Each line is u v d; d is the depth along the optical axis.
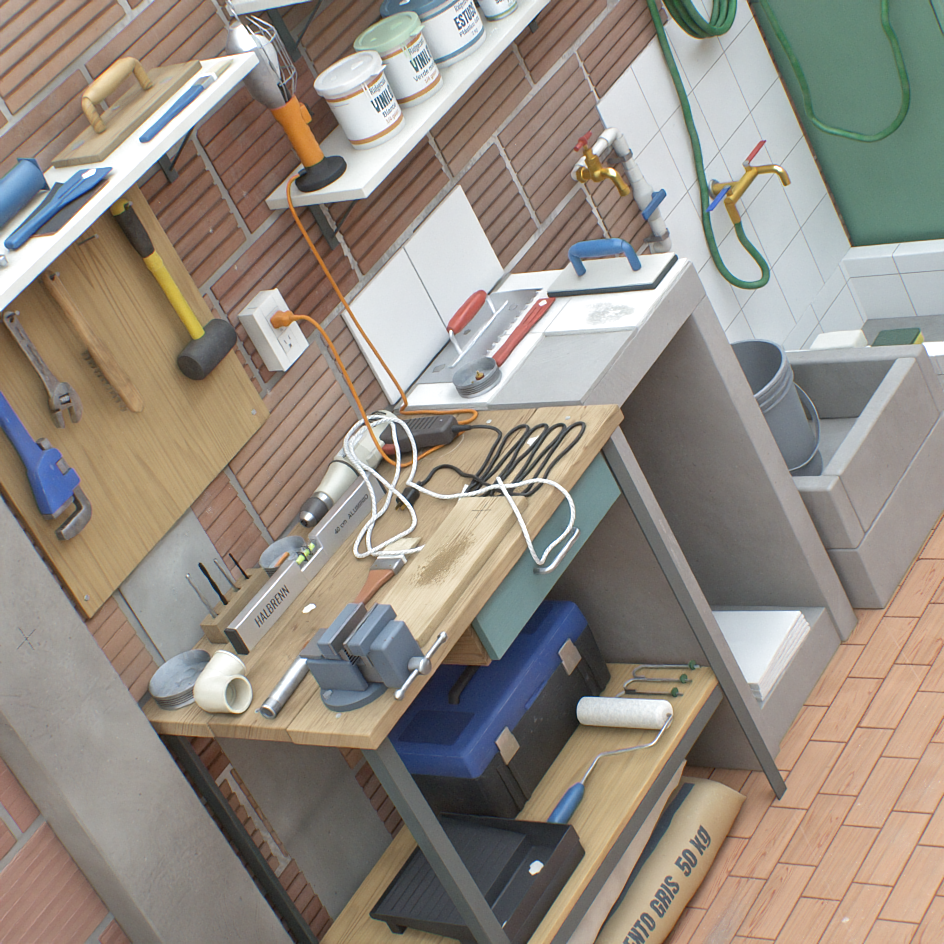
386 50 4.166
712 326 4.426
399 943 4.095
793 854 4.319
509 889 4.080
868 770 4.413
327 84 4.126
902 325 5.539
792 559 4.670
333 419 4.299
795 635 4.641
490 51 4.291
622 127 4.937
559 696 4.324
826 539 4.731
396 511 4.090
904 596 4.783
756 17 5.325
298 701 3.744
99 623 3.886
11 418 3.696
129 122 3.789
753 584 4.775
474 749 4.148
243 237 4.141
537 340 4.377
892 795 4.331
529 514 3.896
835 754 4.489
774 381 4.812
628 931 4.175
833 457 4.718
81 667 3.744
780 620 4.666
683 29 5.047
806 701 4.651
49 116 3.829
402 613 3.784
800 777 4.479
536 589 3.917
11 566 3.647
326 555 4.051
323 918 4.253
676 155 5.075
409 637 3.602
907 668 4.600
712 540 4.752
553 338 4.373
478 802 4.203
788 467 4.896
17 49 3.783
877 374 4.973
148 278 3.957
